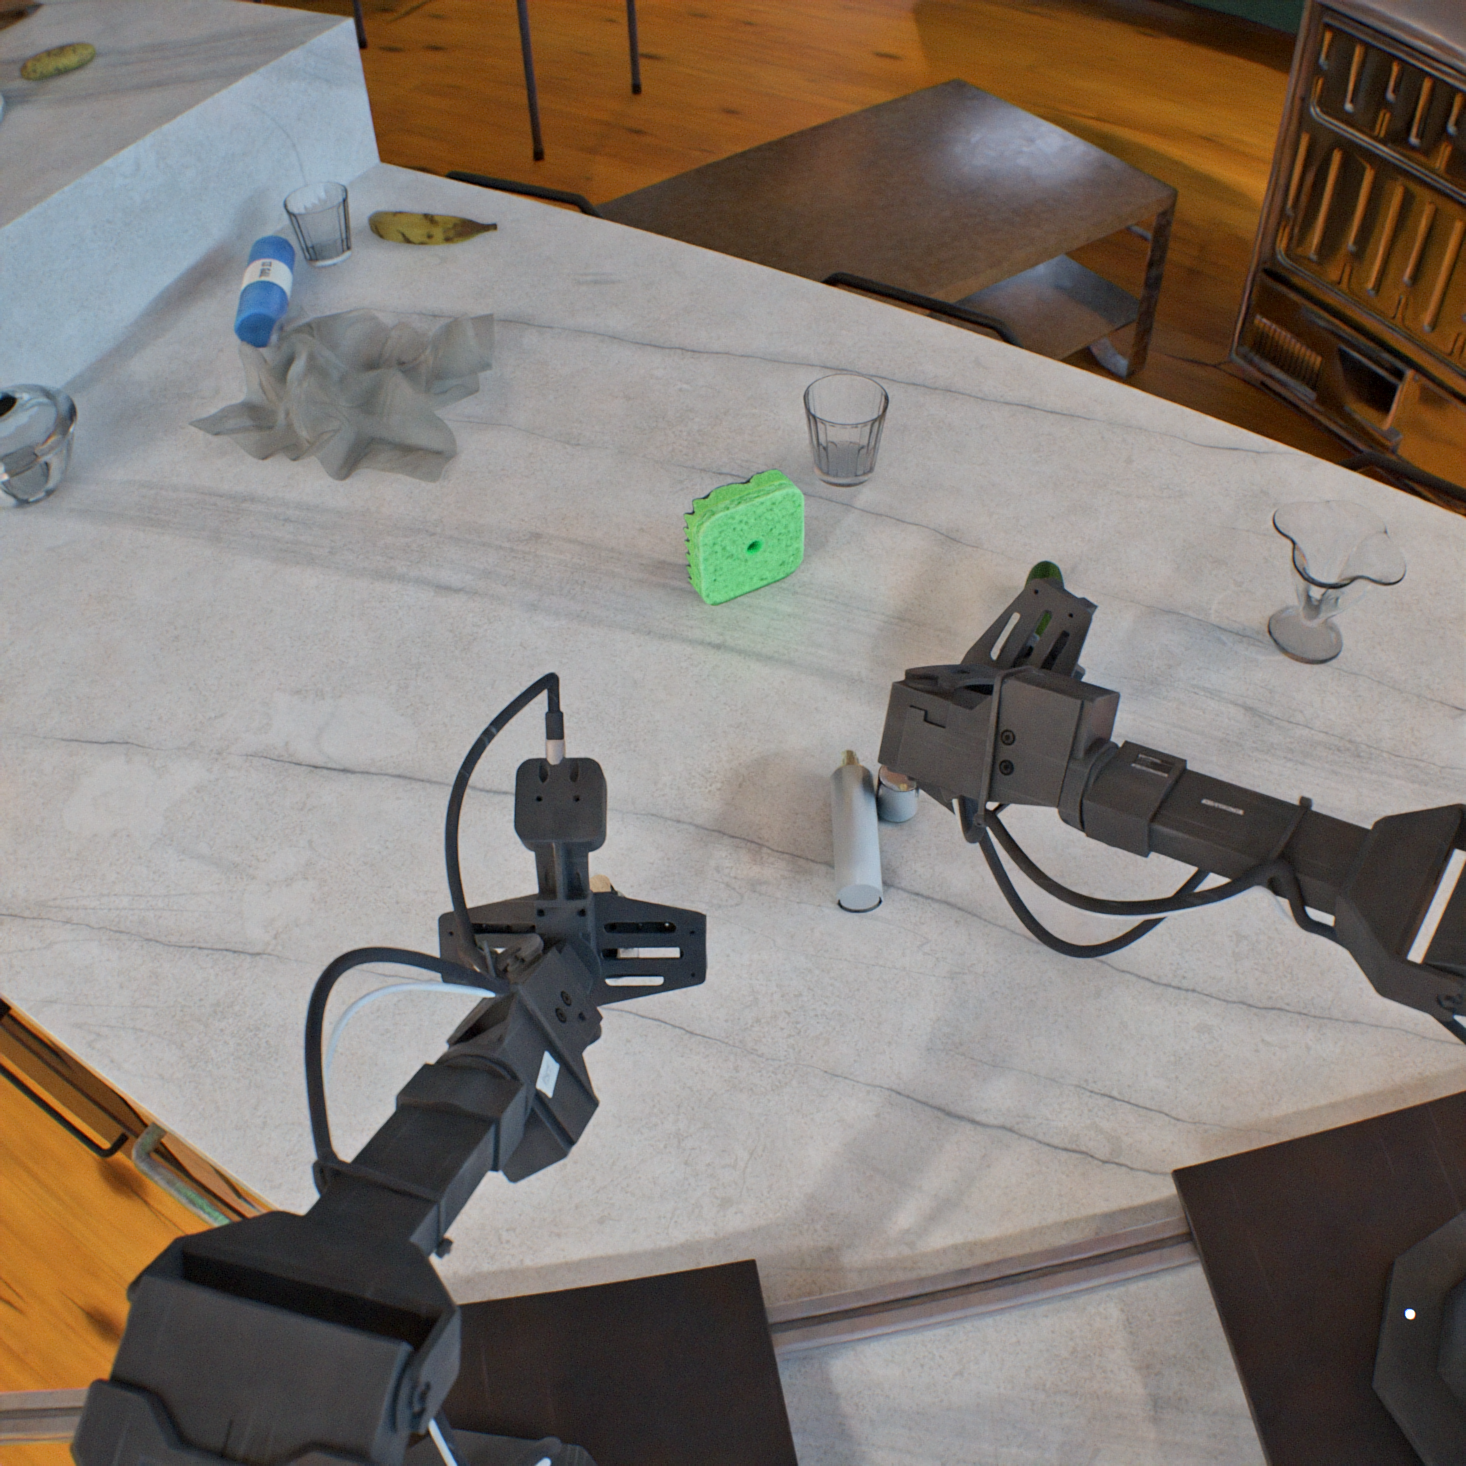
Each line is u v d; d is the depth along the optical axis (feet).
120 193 4.803
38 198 4.531
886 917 3.449
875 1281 2.877
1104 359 9.432
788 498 3.947
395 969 3.381
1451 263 7.417
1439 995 1.847
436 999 3.328
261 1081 3.190
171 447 4.687
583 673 3.968
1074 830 3.596
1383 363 8.189
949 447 4.554
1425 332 7.804
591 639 4.049
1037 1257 2.797
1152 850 2.182
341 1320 1.413
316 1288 1.409
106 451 4.695
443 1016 3.299
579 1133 2.012
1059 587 2.657
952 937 3.408
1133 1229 2.825
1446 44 6.610
